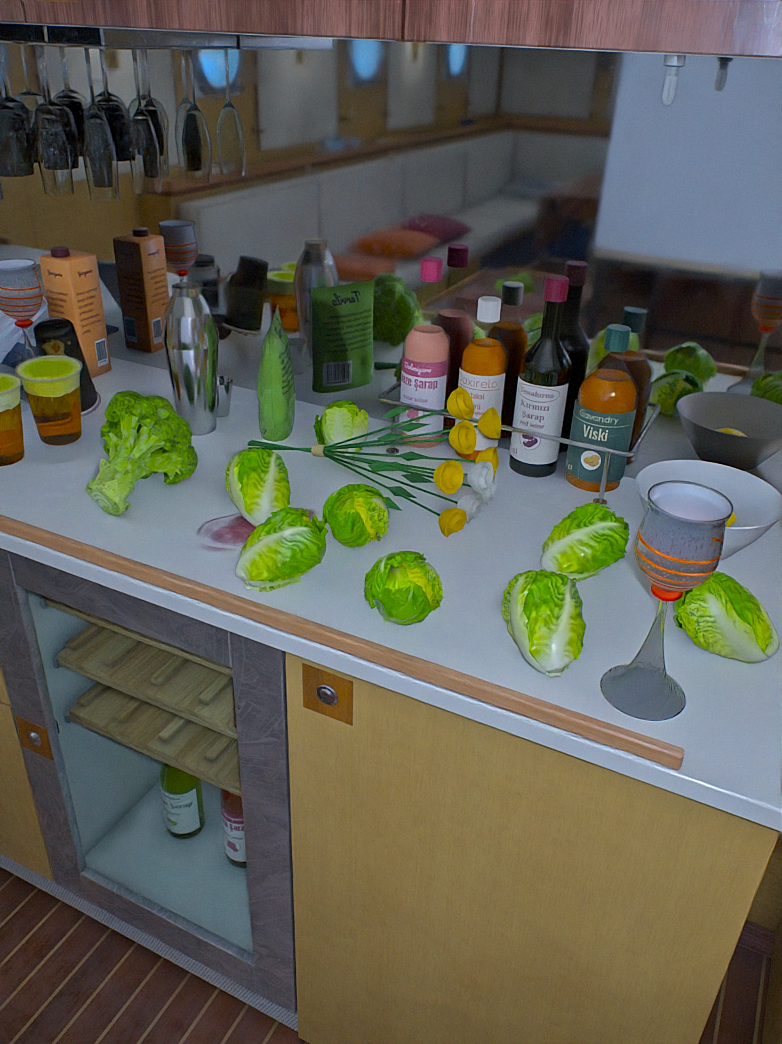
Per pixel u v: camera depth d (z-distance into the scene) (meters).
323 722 1.017
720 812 0.812
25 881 1.707
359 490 1.071
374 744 0.993
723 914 0.866
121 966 1.561
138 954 1.582
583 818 0.895
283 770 1.094
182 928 1.409
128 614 1.098
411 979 1.172
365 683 0.955
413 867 1.061
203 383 1.348
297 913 1.229
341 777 1.047
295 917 1.236
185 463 1.202
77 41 1.150
